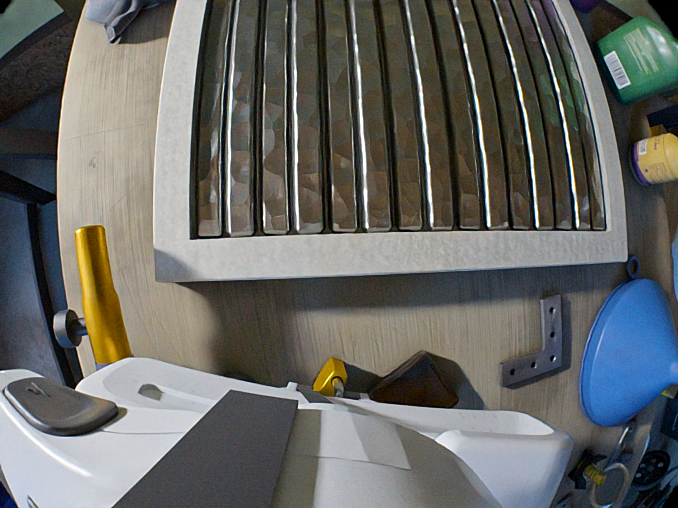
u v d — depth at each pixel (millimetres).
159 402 111
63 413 54
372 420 63
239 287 235
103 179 226
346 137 219
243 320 236
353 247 217
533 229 234
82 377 823
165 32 224
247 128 213
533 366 248
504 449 91
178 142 208
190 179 212
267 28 213
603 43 223
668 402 1153
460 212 227
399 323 242
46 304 790
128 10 210
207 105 213
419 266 219
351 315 240
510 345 248
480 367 247
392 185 227
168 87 206
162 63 226
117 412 62
